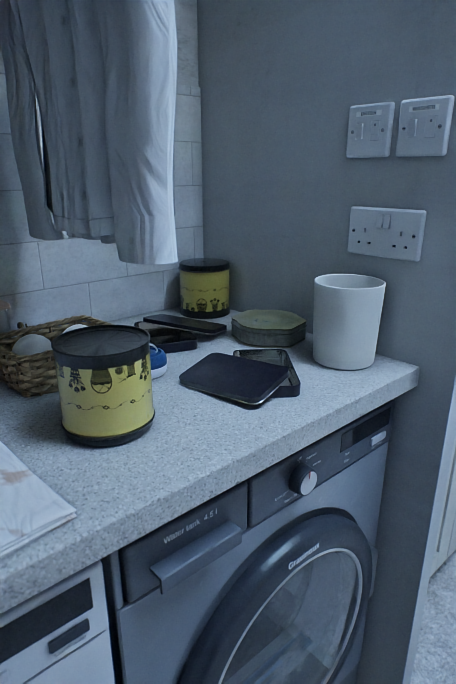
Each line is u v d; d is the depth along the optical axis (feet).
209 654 2.215
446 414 2.817
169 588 1.913
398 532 3.275
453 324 2.665
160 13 1.671
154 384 2.645
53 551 1.489
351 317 2.693
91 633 1.814
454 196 2.508
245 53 3.335
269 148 3.365
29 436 2.130
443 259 2.625
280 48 3.110
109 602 1.944
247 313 3.471
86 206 2.440
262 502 2.332
